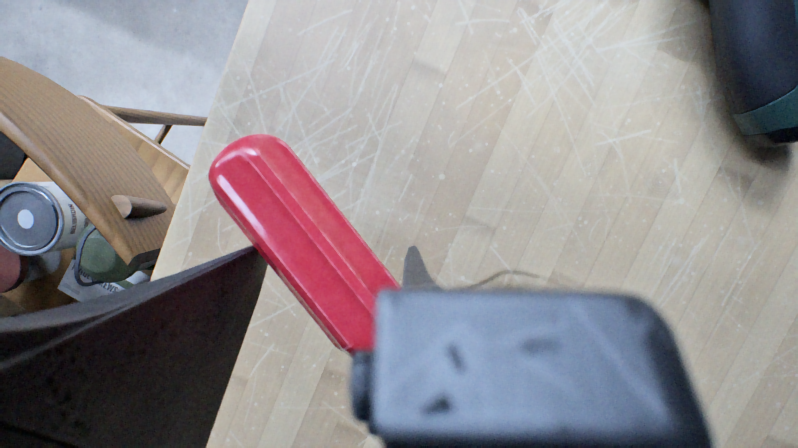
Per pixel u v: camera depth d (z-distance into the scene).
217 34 1.157
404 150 0.250
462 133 0.248
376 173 0.252
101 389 0.080
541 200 0.252
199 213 0.257
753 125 0.222
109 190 0.413
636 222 0.253
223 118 0.250
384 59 0.244
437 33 0.242
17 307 1.071
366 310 0.131
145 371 0.092
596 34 0.241
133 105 1.184
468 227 0.255
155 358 0.095
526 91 0.245
